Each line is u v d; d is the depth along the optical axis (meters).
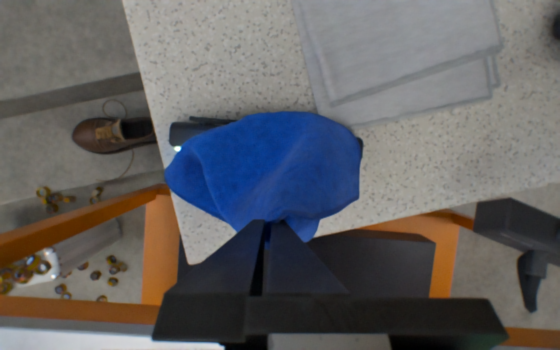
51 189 0.967
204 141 0.223
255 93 0.264
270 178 0.218
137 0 0.253
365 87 0.263
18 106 0.849
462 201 0.281
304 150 0.206
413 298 0.059
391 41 0.261
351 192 0.231
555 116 0.278
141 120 0.910
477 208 0.226
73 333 0.235
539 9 0.269
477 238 1.234
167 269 0.966
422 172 0.277
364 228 0.983
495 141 0.277
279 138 0.238
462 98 0.270
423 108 0.270
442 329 0.055
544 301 1.271
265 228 0.150
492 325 0.056
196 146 0.222
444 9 0.261
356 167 0.240
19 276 0.778
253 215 0.186
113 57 0.774
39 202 1.145
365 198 0.277
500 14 0.267
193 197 0.263
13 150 0.951
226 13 0.257
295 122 0.238
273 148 0.237
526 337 0.288
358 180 0.244
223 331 0.058
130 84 0.867
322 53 0.256
